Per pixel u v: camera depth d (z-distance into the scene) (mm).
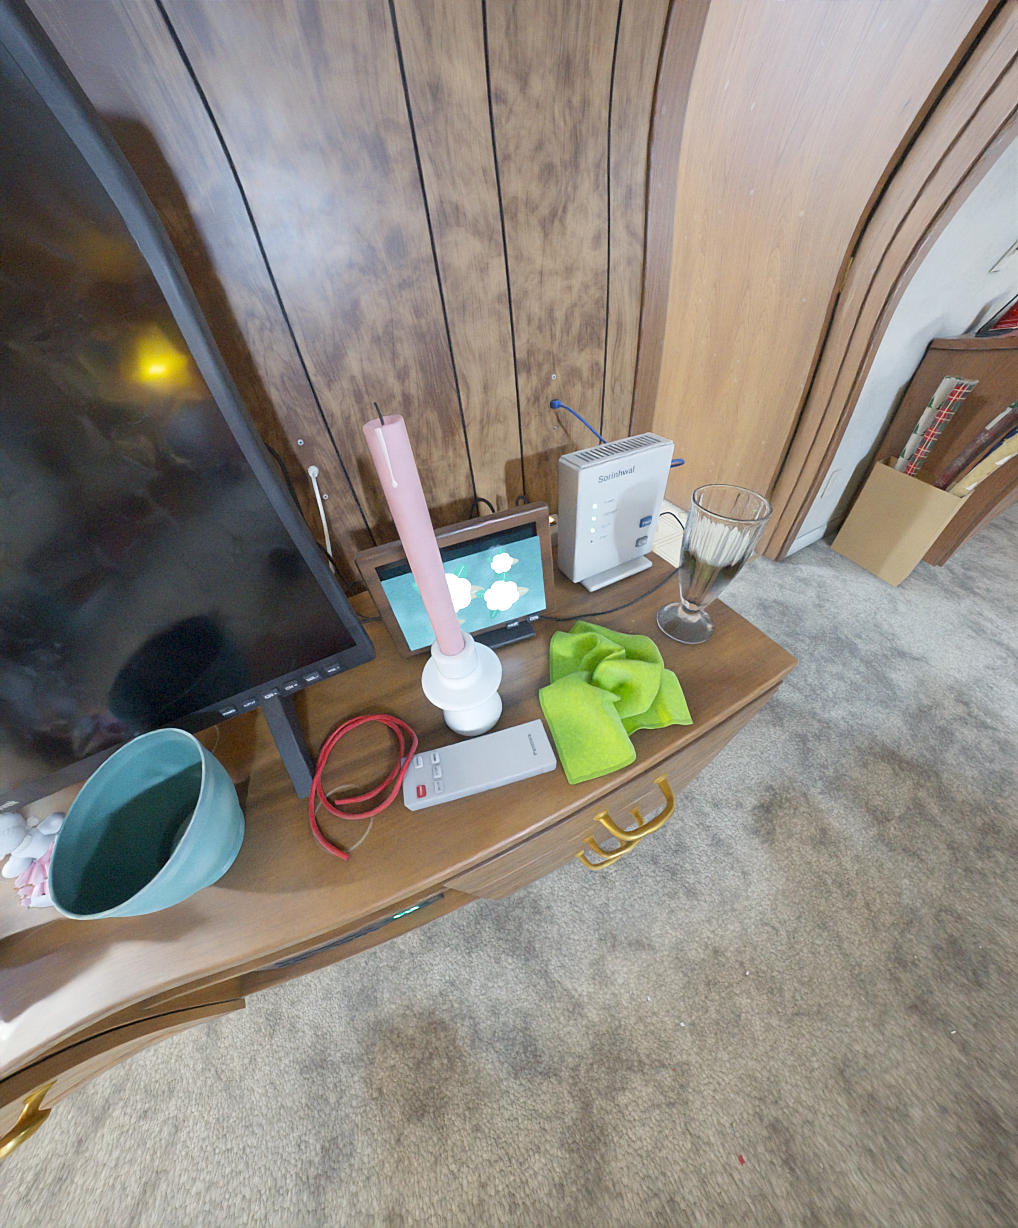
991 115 491
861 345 749
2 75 92
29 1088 276
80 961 236
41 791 286
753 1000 503
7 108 94
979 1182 367
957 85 505
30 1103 289
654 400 603
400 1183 405
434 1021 557
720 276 999
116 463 175
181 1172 433
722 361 1160
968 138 506
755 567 1324
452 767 325
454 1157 418
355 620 339
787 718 882
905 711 819
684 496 1625
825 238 676
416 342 412
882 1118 393
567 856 572
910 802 664
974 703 783
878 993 468
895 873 580
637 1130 415
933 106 575
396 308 378
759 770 804
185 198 232
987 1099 397
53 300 119
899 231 586
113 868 250
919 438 933
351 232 308
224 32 195
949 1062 415
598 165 331
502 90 258
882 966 489
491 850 290
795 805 730
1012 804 610
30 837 231
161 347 152
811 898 594
